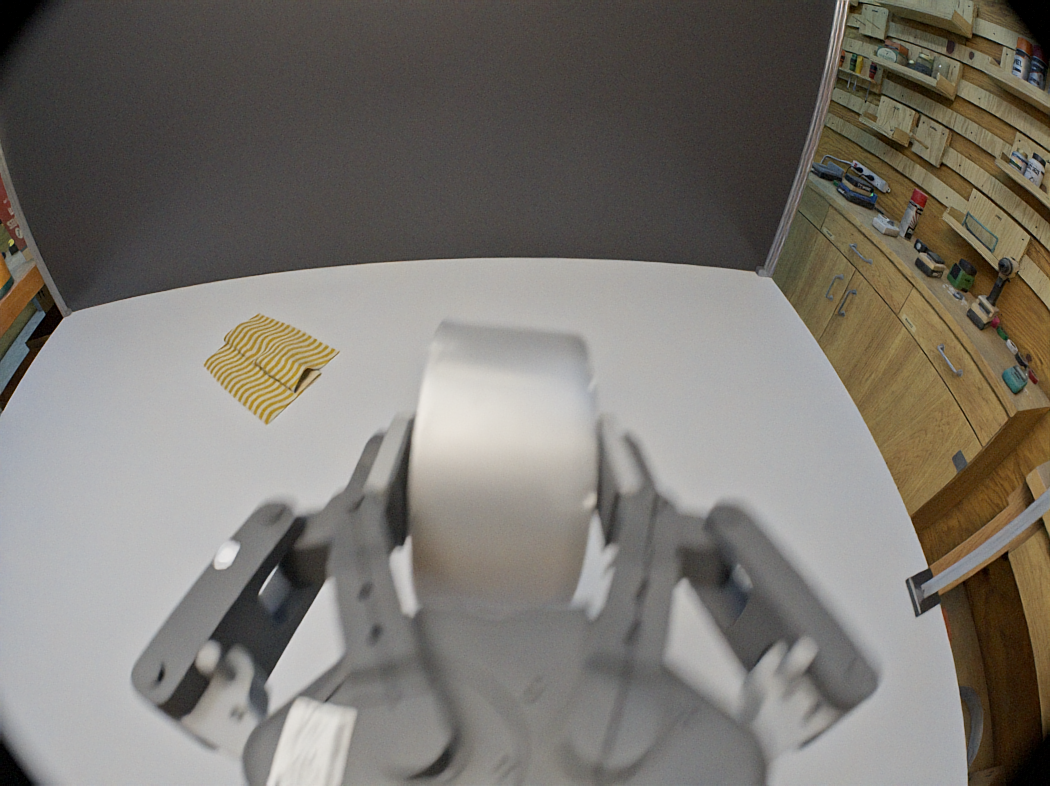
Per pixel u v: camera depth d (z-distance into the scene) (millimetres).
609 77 565
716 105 590
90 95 380
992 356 671
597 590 422
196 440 516
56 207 522
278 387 588
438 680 57
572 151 669
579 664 61
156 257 709
